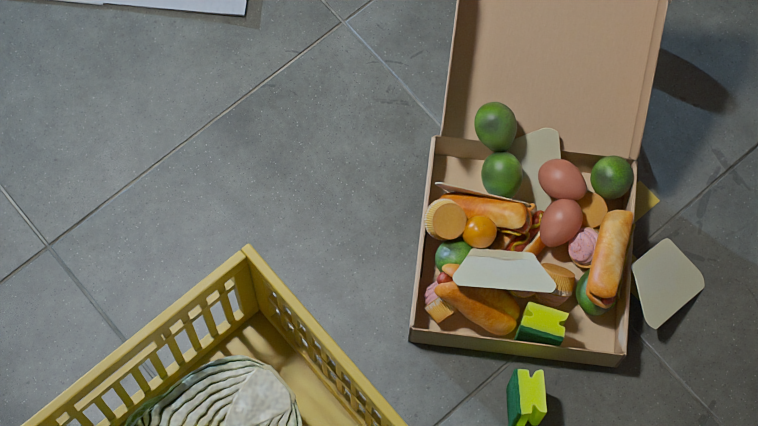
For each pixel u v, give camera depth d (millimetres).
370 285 2063
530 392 1907
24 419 1982
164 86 2171
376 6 2228
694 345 2039
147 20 2211
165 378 1609
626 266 2009
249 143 2140
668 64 2201
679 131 2160
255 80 2178
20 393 1995
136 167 2122
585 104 2029
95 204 2100
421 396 2005
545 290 1920
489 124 1975
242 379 1546
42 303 2043
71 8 2216
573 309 2053
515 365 2024
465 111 2048
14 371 2007
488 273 1949
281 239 2085
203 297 1470
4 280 2057
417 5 2230
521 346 1979
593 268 1952
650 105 2175
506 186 2015
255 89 2175
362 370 2017
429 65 2192
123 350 1432
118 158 2127
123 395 1553
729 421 2000
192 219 2094
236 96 2167
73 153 2128
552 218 2007
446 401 2003
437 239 2088
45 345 2021
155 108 2158
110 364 1427
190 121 2151
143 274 2062
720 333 2047
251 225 2092
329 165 2129
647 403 2007
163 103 2161
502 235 2051
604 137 2049
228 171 2123
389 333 2037
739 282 2075
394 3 2230
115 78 2174
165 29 2206
